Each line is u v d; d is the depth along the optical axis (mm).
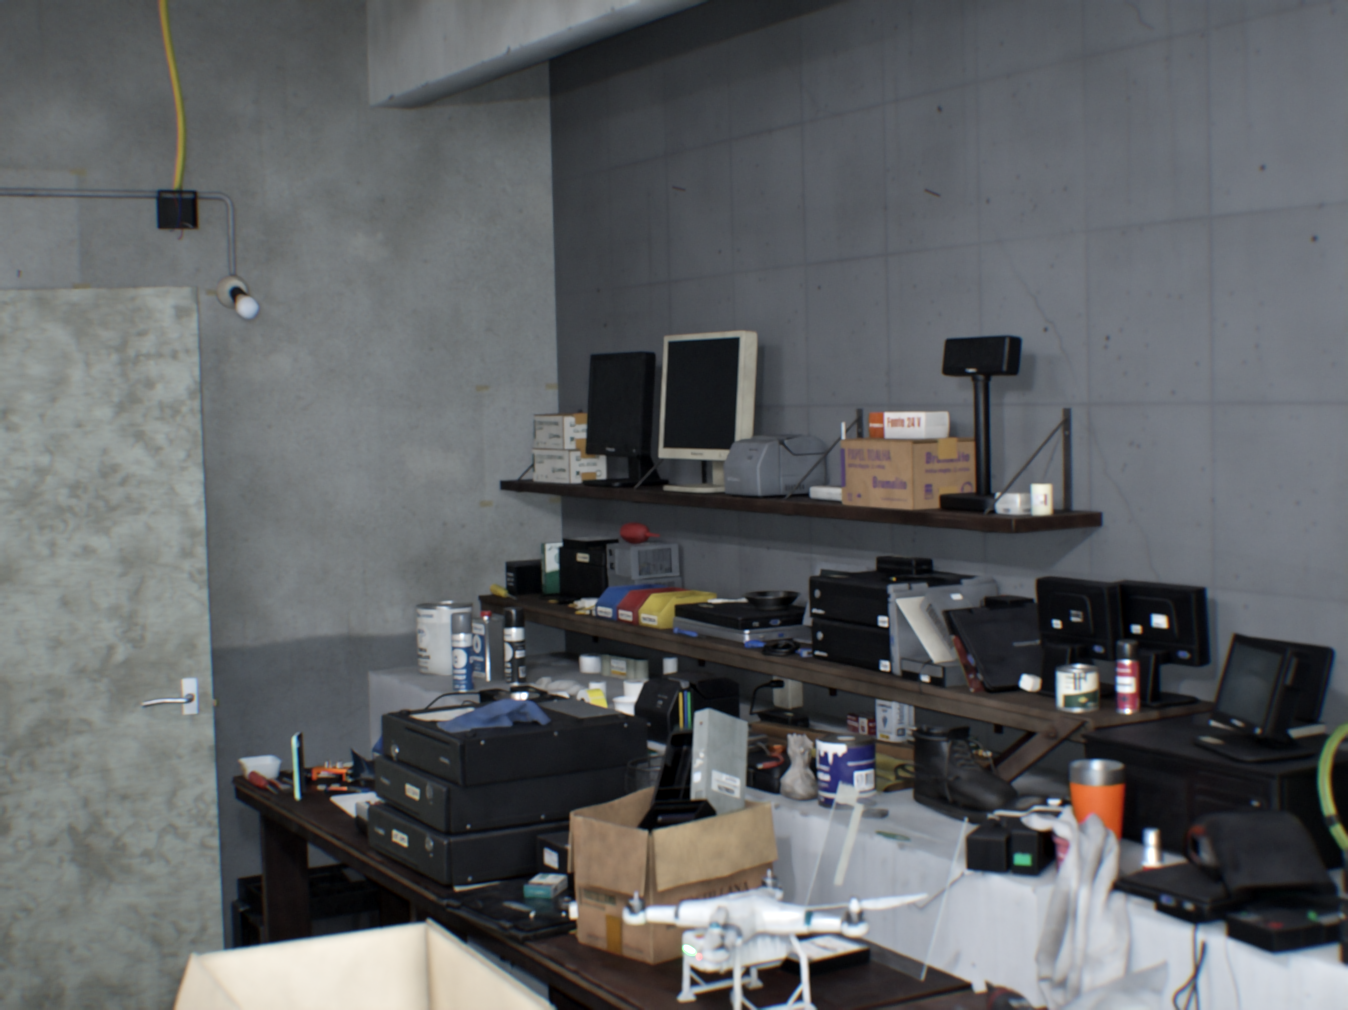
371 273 5564
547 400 5845
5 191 5053
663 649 4746
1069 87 3793
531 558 5841
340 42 5490
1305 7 3261
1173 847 3180
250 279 5396
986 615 3789
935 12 4152
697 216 5079
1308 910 2730
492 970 2514
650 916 3087
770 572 4856
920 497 3995
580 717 4073
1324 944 2664
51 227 5132
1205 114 3479
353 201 5529
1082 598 3602
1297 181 3300
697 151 5062
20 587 4981
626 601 5011
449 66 5024
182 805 5093
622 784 4029
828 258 4558
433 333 5662
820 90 4550
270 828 5009
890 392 4370
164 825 5087
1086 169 3764
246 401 5405
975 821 3460
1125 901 2932
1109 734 3330
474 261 5714
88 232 5179
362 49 5522
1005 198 3983
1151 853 2959
